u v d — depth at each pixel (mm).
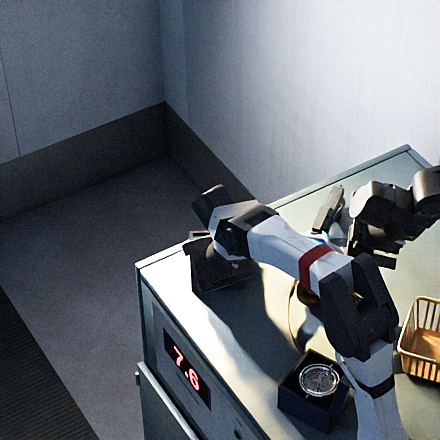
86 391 3252
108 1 3421
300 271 1664
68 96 3568
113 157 3836
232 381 2028
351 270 1636
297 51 2881
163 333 2245
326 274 1611
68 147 3698
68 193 3827
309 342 2088
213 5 3202
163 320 2212
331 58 2747
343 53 2690
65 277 3567
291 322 2123
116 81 3636
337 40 2691
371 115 2688
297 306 2151
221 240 1787
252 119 3267
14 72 3397
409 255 2240
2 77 3385
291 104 3021
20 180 3675
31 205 3770
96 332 3406
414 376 2029
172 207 3784
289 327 2079
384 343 1653
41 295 3515
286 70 2972
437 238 2272
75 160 3750
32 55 3394
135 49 3596
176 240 3674
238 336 2101
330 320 1620
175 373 2280
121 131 3781
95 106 3655
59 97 3551
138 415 3189
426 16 2347
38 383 3271
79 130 3682
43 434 3143
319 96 2871
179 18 3441
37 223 3741
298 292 2123
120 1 3446
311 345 2083
